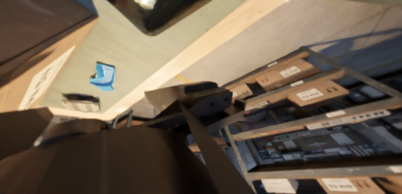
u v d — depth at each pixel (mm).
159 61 208
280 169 1095
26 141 63
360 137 2096
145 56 194
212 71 1329
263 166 1306
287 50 1194
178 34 168
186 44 185
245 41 1021
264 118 2231
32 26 75
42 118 77
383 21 1036
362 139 2073
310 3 810
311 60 1404
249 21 168
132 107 1859
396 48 1428
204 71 1309
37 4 86
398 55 1578
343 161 988
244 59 1224
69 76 210
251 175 952
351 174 667
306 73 1110
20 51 63
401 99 674
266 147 5529
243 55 1170
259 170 1199
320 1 808
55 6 97
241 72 1424
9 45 61
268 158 6492
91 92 261
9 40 62
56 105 288
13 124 59
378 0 571
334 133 2323
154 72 232
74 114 349
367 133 1885
